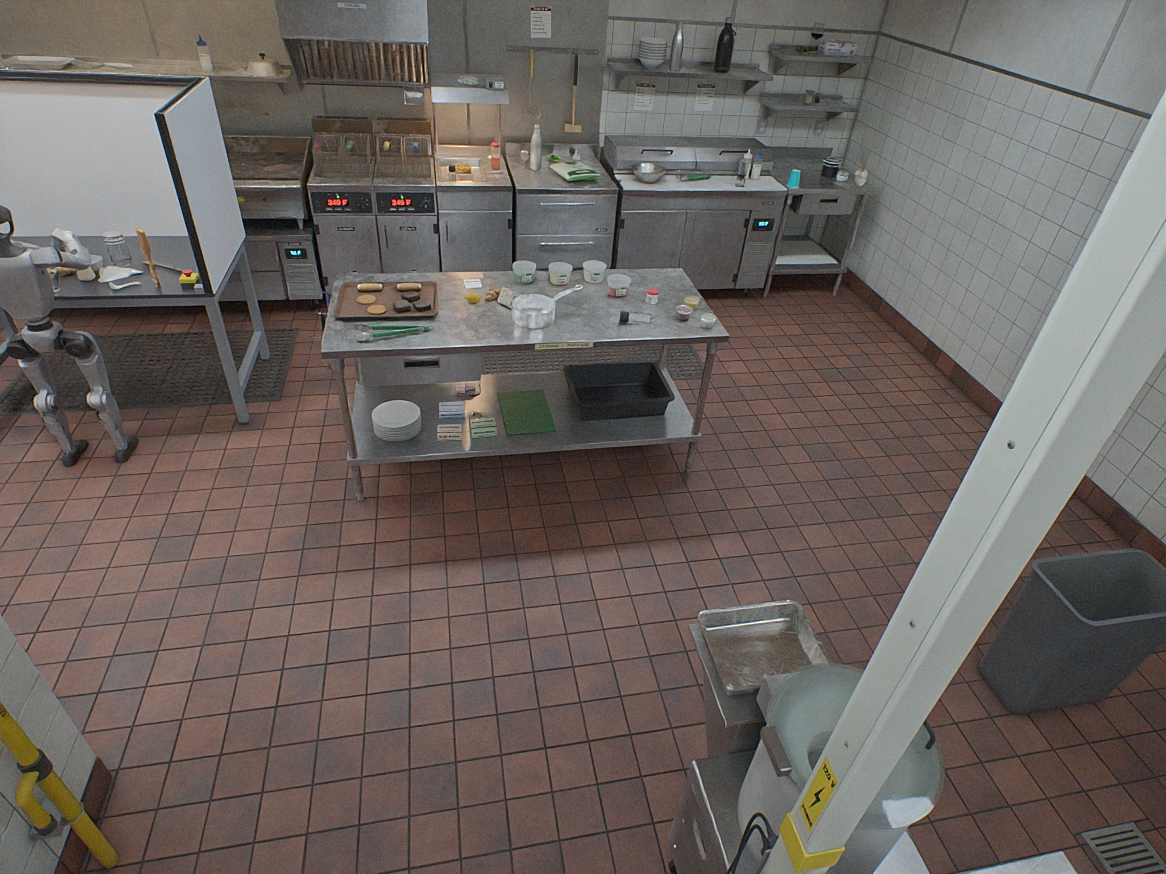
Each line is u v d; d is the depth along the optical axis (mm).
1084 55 3714
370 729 2548
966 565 675
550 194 4765
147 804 2291
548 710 2658
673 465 3887
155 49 4527
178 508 3358
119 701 2565
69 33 4391
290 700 2616
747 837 1334
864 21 5302
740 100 5473
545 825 2327
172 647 2758
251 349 4118
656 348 4912
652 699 2726
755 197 5061
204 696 2605
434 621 2944
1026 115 4099
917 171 5049
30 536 3156
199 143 3310
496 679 2747
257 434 3844
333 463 3697
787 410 4406
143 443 3717
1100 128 3653
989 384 4511
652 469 3846
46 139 3526
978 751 2651
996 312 4416
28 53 4410
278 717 2560
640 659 2867
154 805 2290
